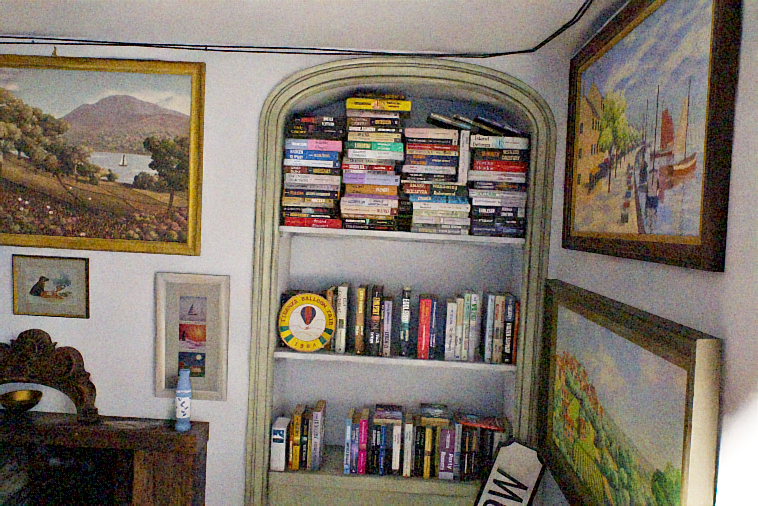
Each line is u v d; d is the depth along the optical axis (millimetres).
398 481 2189
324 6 1712
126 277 2188
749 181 961
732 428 973
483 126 2142
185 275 2143
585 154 1800
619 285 1510
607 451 1485
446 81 2092
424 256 2440
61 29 2064
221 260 2171
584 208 1793
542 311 2110
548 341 2051
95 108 2140
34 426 2088
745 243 963
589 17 1694
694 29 1133
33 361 2174
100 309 2198
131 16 1887
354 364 2476
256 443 2183
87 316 2187
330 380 2483
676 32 1210
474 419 2257
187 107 2126
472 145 2141
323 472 2221
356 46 2088
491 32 1866
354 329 2468
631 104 1441
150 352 2199
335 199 2201
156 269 2182
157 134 2137
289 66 2124
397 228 2286
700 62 1106
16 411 2112
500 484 2128
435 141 2155
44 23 2006
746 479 927
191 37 2081
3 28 2088
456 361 2187
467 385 2461
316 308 2260
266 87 2131
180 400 2089
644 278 1357
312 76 2110
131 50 2144
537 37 1892
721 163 1013
